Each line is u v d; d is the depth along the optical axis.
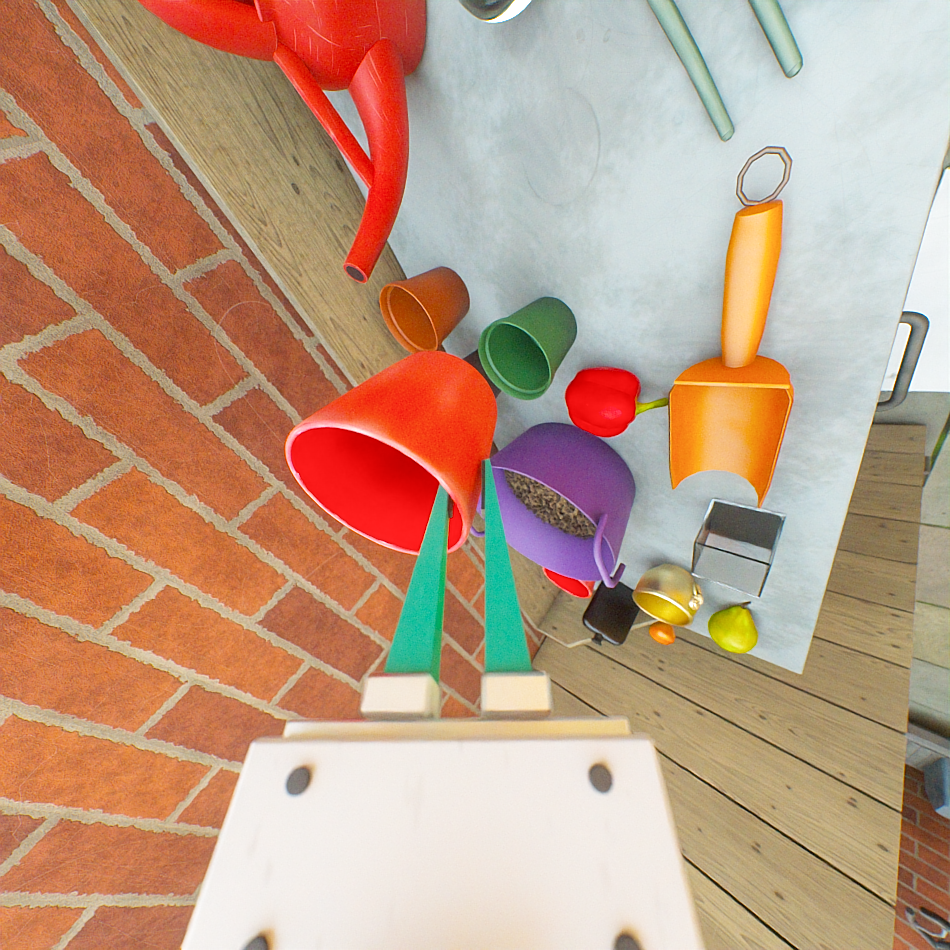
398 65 0.274
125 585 0.365
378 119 0.276
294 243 0.396
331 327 0.437
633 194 0.281
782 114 0.212
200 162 0.333
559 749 0.093
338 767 0.091
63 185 0.299
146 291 0.343
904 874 1.808
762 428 0.339
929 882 1.764
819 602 0.476
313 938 0.074
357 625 0.564
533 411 0.543
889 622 0.697
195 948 0.073
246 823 0.085
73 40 0.291
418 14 0.269
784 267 0.259
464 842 0.082
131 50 0.293
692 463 0.410
